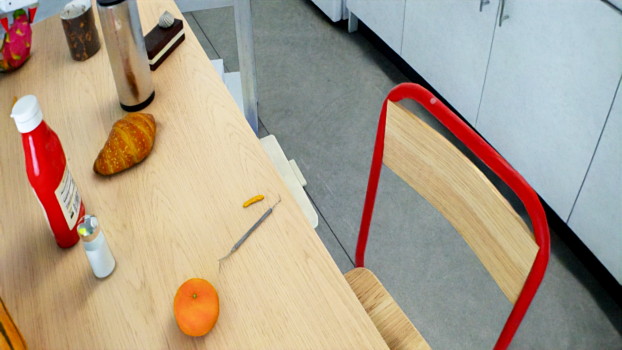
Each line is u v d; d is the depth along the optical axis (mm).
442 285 1541
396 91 808
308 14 2637
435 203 833
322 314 631
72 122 892
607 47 1186
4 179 796
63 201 659
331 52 2392
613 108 1225
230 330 617
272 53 2396
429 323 1456
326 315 630
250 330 617
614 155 1264
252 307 638
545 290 1507
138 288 656
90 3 1001
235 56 2388
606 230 1360
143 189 776
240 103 1899
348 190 1812
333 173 1868
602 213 1360
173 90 944
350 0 2370
